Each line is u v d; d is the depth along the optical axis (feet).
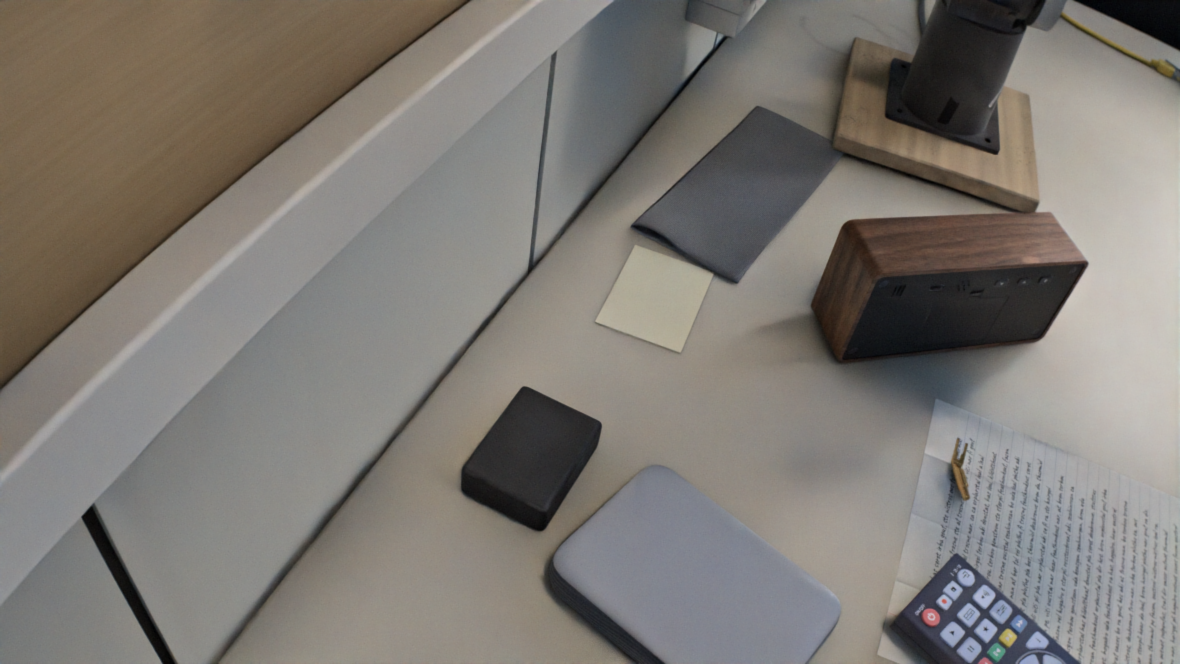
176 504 1.042
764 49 2.498
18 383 0.593
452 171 1.365
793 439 1.640
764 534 1.507
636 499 1.434
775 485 1.572
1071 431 1.731
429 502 1.472
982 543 1.539
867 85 2.340
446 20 0.945
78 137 0.573
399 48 0.900
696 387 1.691
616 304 1.795
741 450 1.612
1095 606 1.476
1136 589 1.506
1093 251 2.117
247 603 1.312
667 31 2.045
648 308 1.799
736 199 2.040
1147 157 2.454
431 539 1.430
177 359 0.681
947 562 1.425
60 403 0.588
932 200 2.150
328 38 0.786
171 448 0.992
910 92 2.251
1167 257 2.153
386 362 1.431
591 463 1.558
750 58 2.456
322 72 0.801
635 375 1.692
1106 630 1.447
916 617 1.355
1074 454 1.694
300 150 0.783
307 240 0.785
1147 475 1.681
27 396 0.588
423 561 1.404
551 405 1.542
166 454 0.987
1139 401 1.809
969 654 1.318
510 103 1.450
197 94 0.665
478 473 1.441
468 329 1.697
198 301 0.677
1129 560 1.545
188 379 0.704
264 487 1.228
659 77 2.140
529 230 1.775
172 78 0.633
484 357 1.677
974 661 1.315
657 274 1.862
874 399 1.723
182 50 0.630
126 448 0.662
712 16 2.078
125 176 0.631
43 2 0.497
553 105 1.618
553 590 1.400
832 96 2.387
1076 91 2.633
